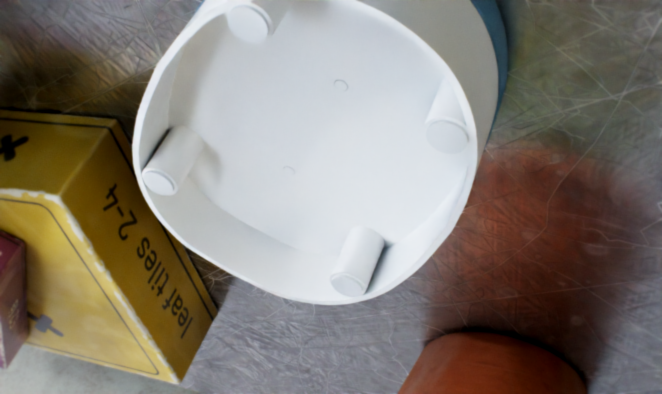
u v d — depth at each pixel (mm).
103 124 289
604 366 299
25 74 291
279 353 384
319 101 225
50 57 278
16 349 360
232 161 259
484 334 306
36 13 264
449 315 310
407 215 249
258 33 186
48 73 286
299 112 231
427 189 237
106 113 291
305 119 233
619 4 188
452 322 312
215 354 410
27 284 329
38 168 280
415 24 173
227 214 281
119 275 302
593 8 191
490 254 274
